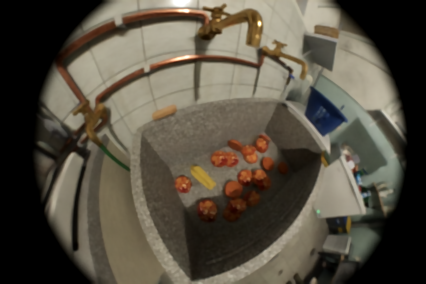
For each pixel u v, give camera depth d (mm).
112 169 157
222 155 521
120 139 217
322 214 429
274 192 447
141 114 227
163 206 195
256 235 150
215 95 339
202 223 336
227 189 430
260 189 450
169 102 266
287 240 83
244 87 357
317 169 229
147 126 255
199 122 362
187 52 144
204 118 358
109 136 164
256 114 498
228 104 355
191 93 284
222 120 416
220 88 319
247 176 480
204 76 247
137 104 189
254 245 116
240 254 99
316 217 531
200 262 90
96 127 89
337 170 348
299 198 195
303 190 202
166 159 426
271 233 131
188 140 410
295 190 280
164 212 178
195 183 462
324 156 213
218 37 123
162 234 99
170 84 214
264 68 282
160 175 301
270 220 193
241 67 258
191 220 336
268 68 284
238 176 490
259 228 181
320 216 451
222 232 300
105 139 141
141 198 128
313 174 236
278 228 134
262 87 392
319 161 259
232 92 359
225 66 238
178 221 217
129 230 90
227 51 182
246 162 558
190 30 78
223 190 454
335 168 378
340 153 333
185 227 228
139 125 251
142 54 76
